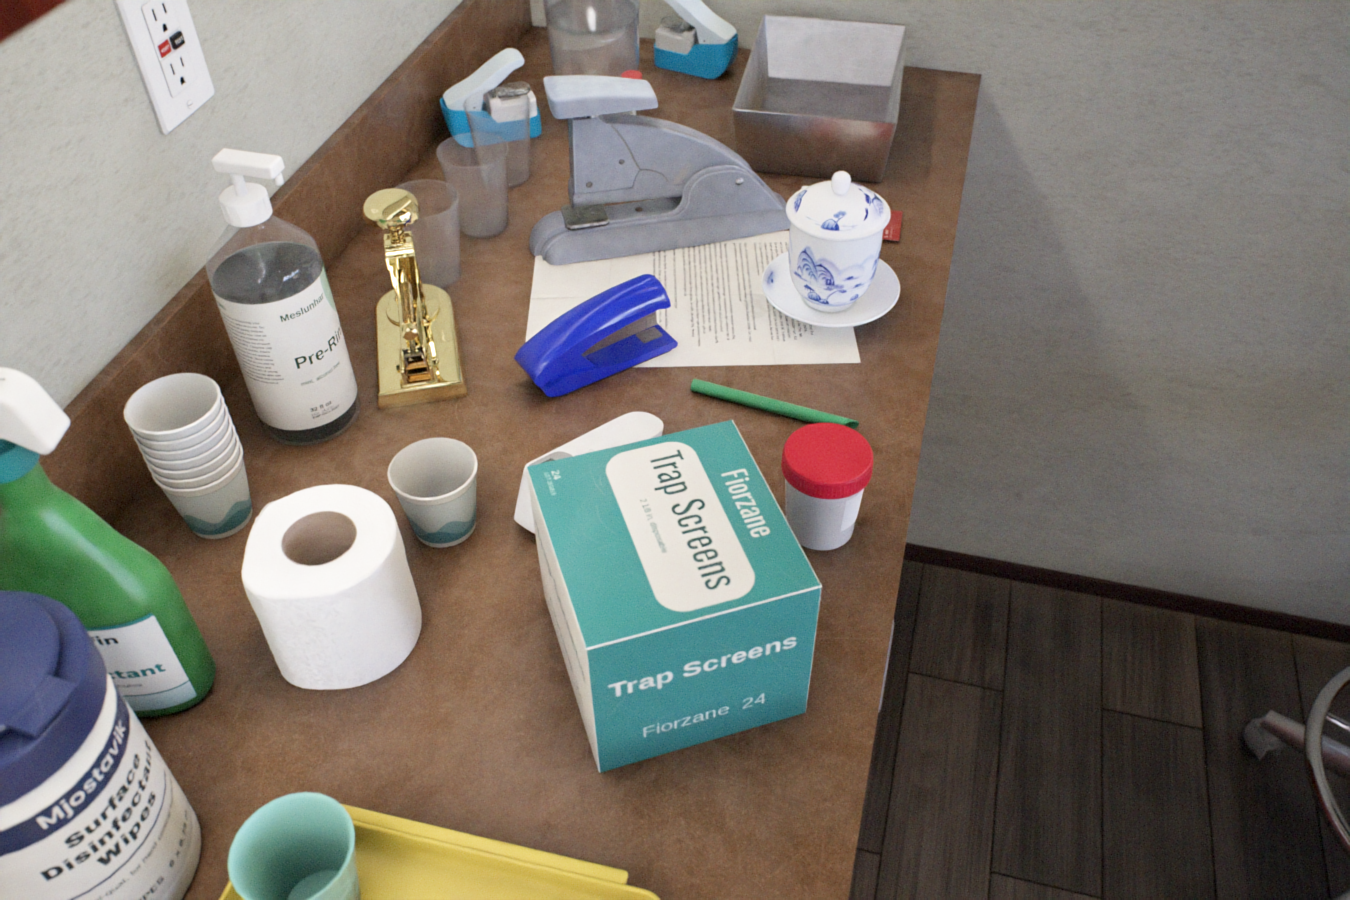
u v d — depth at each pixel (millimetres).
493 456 911
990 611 1924
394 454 913
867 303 1042
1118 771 1706
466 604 803
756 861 665
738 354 1001
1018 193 1482
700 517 685
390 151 1178
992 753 1729
